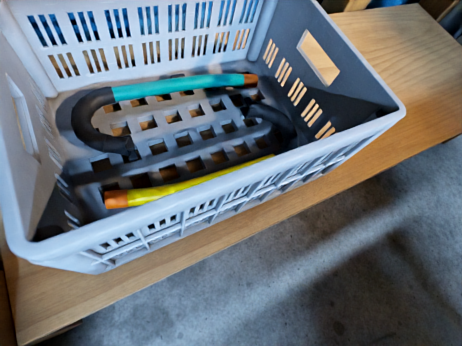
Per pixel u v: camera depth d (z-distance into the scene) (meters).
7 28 0.268
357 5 0.688
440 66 0.669
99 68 0.429
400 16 0.739
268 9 0.403
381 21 0.703
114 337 0.452
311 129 0.424
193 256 0.332
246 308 0.519
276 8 0.404
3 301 0.264
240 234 0.359
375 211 0.692
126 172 0.349
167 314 0.484
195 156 0.385
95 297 0.290
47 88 0.349
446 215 0.740
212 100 0.438
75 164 0.338
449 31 0.943
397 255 0.648
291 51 0.406
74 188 0.323
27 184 0.186
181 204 0.188
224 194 0.220
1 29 0.266
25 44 0.292
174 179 0.360
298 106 0.434
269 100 0.466
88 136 0.329
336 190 0.427
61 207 0.245
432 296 0.620
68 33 0.314
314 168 0.332
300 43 0.389
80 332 0.444
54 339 0.433
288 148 0.396
